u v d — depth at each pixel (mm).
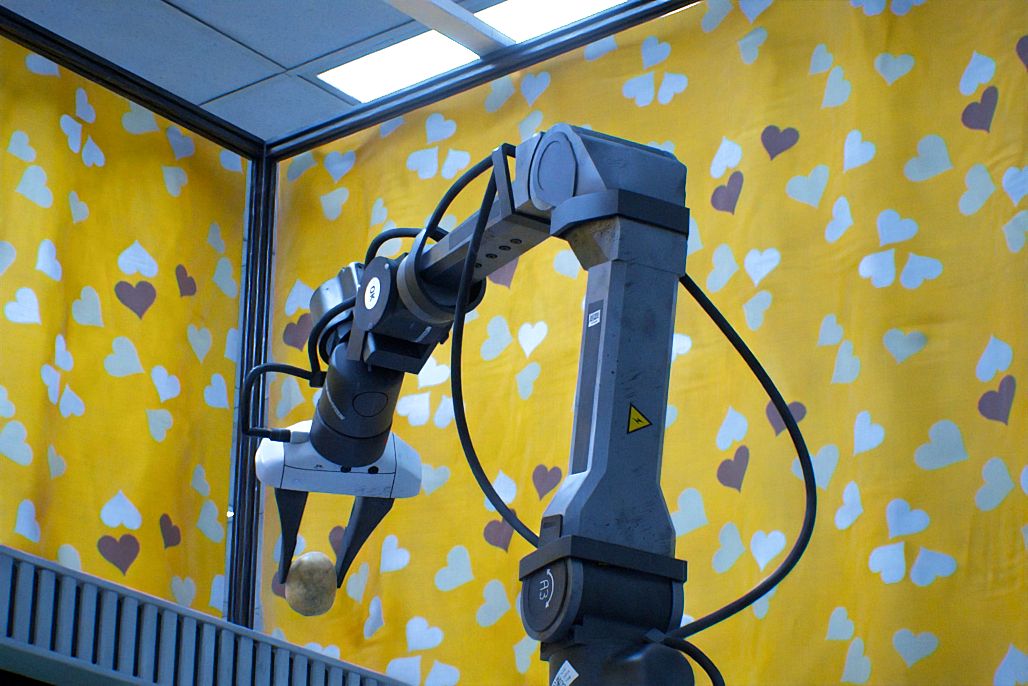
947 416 2469
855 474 2500
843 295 2573
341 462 2180
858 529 2479
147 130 3014
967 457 2448
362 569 2857
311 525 2925
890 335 2514
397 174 2988
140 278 2951
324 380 2188
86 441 2853
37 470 2770
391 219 2973
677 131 2776
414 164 2978
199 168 3056
